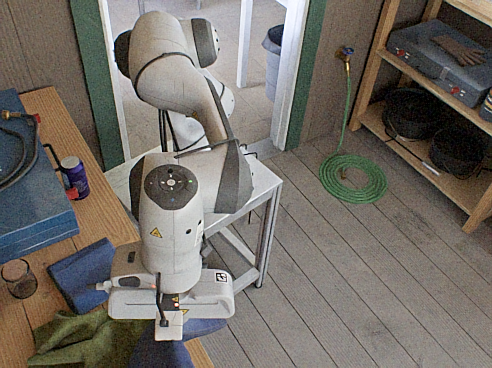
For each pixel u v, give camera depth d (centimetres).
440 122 271.3
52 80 161.5
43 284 108.7
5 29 142.2
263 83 307.7
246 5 261.9
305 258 216.0
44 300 106.0
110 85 173.6
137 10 364.5
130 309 73.9
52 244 116.3
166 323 61.7
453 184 237.3
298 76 227.8
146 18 84.8
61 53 156.9
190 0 380.7
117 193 149.2
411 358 186.4
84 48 158.4
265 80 310.2
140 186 65.6
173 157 69.1
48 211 110.2
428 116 252.0
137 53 80.4
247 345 186.3
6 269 101.0
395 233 228.9
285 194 242.2
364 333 192.5
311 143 270.6
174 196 58.9
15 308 104.3
